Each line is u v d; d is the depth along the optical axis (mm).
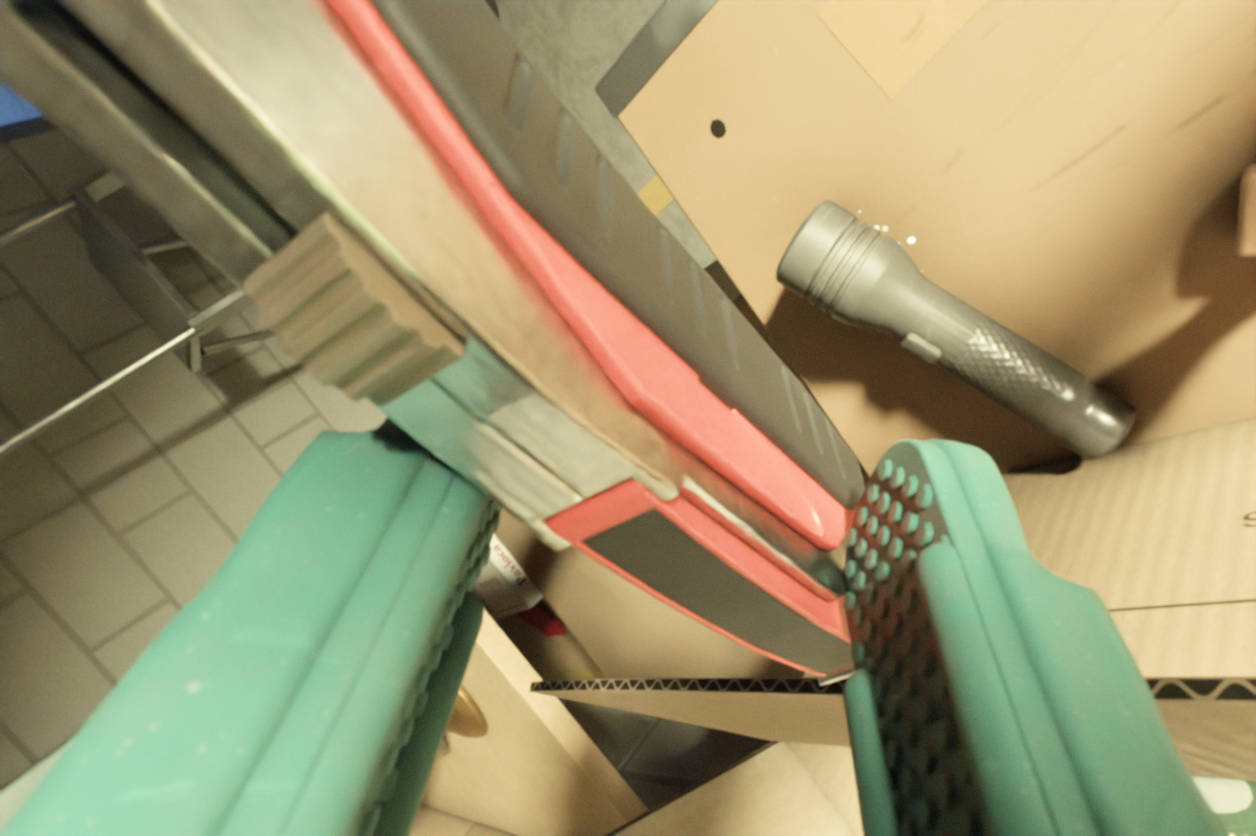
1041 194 300
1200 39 246
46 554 1754
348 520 61
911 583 83
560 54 1497
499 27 73
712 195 393
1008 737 58
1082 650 65
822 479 107
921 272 333
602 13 1391
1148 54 256
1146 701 62
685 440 75
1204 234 275
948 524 78
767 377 103
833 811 322
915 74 303
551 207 64
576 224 67
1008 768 56
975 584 71
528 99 71
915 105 310
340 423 2240
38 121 2012
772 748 316
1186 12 245
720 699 190
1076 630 67
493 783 658
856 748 82
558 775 533
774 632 96
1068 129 282
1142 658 229
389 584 58
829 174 348
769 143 358
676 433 74
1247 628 215
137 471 1907
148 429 1949
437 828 840
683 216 1536
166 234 2116
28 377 1835
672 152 393
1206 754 148
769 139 356
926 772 70
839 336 394
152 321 1655
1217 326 288
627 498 69
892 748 78
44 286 1911
